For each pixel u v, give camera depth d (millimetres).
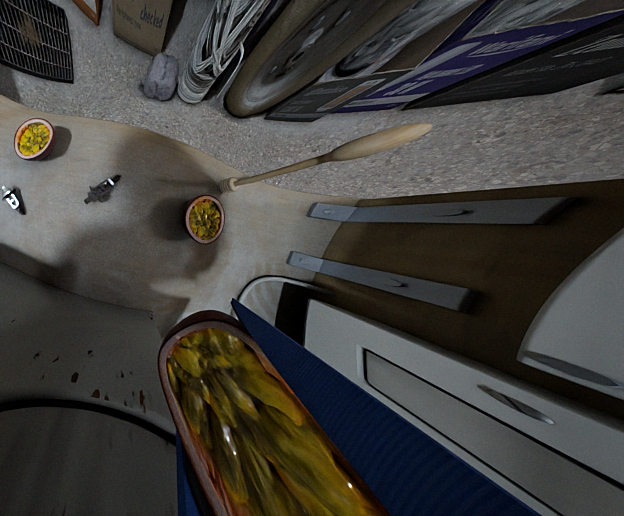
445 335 169
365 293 186
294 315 208
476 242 171
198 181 191
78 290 189
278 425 51
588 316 143
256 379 52
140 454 74
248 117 966
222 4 609
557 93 1026
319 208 199
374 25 717
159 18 806
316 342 176
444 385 148
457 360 146
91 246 187
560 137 1037
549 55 899
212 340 55
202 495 56
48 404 78
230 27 606
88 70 892
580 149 1041
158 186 189
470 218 173
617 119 1038
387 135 84
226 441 54
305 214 202
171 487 74
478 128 1025
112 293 191
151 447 76
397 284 177
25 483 66
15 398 77
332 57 757
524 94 1014
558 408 136
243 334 52
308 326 179
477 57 877
